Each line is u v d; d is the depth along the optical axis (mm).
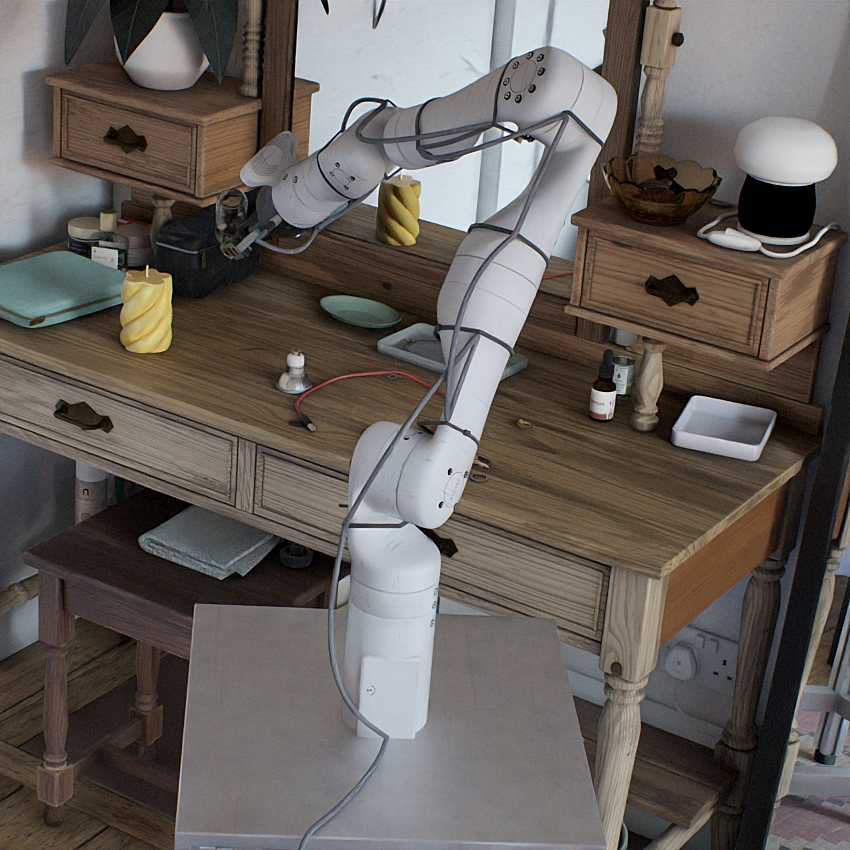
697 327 2696
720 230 2720
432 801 2136
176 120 3056
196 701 2274
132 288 2904
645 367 2791
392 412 2817
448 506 2137
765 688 3079
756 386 2878
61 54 3277
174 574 2946
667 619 2608
